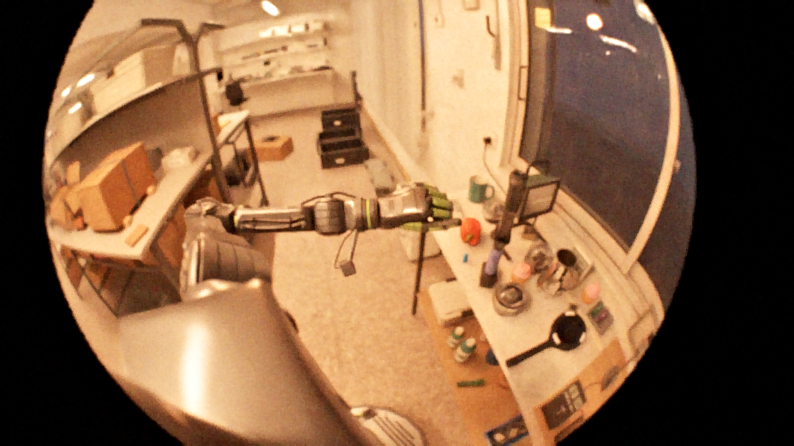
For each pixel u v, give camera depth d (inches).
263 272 9.72
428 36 64.48
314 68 197.40
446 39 54.84
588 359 12.33
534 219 31.20
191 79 43.01
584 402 6.48
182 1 112.60
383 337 51.82
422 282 65.78
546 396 11.17
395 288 64.80
